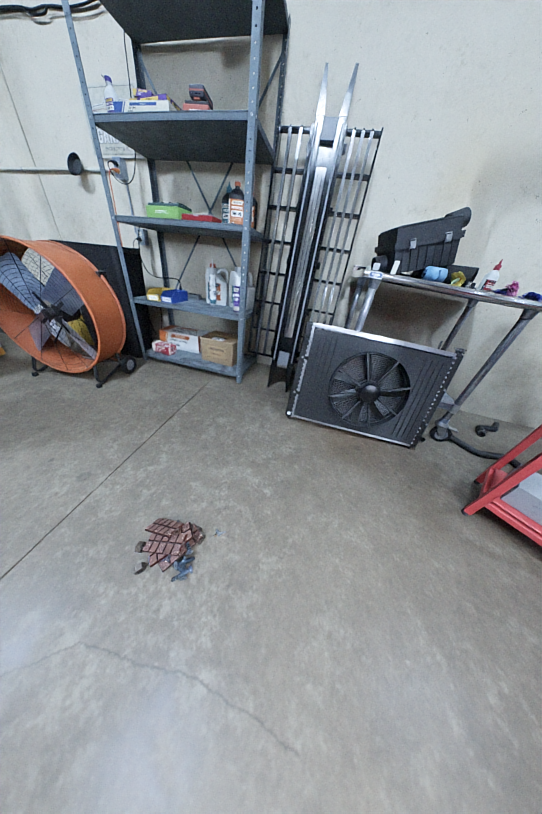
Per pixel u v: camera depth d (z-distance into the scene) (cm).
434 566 69.5
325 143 101.8
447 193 106.4
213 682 43.8
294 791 34.1
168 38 97.2
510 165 94.8
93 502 73.5
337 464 105.4
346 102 92.5
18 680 39.7
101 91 116.6
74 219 166.7
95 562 59.0
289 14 84.4
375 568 67.5
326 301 154.5
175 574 59.8
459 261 120.7
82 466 84.9
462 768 37.4
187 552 60.8
